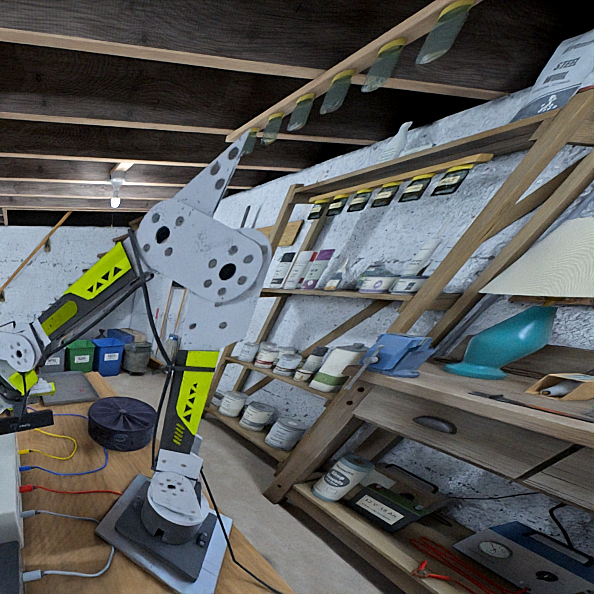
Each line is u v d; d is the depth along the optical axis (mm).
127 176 1722
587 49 709
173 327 3071
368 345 1368
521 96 899
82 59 925
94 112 1010
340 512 1179
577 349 845
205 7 680
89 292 239
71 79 948
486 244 997
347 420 1069
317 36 749
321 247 1527
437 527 1102
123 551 384
